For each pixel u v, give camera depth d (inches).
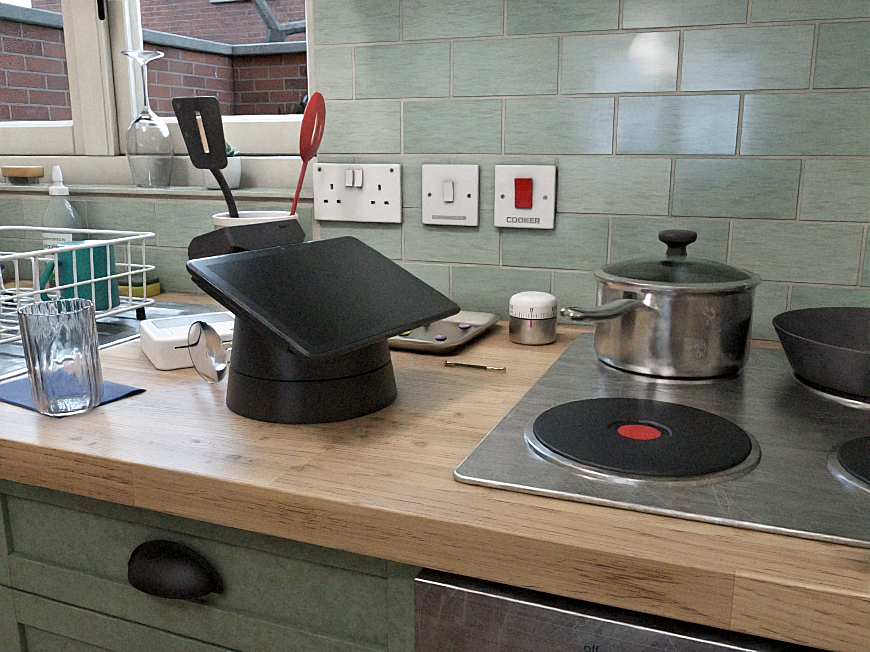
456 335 41.64
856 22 35.76
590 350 37.89
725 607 18.90
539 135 42.20
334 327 27.24
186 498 24.61
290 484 23.53
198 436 27.41
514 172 42.76
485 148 43.45
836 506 21.52
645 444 25.16
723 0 37.57
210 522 24.49
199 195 51.51
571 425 26.87
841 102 36.67
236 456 25.65
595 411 28.28
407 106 44.62
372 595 25.09
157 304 49.62
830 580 18.29
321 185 47.28
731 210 39.45
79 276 43.45
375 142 45.79
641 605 19.70
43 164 61.56
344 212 47.10
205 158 41.14
